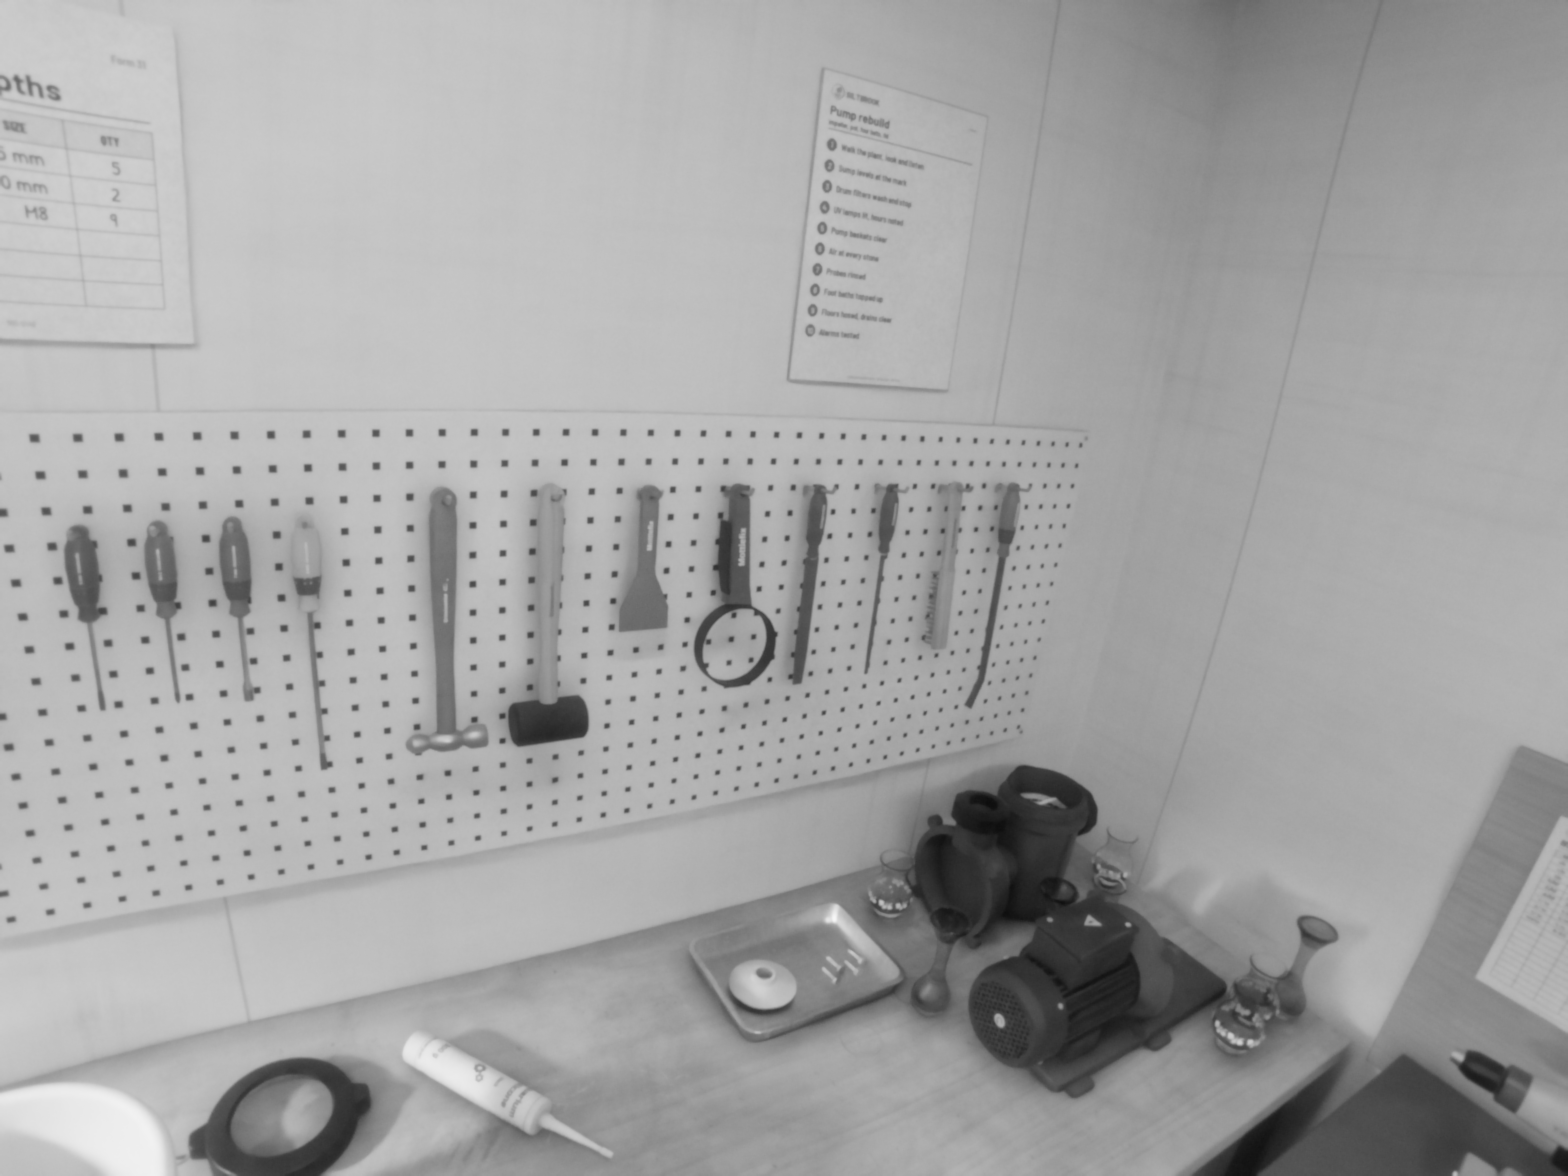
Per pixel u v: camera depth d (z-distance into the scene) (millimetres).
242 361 873
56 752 881
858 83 1099
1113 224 1420
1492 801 1169
